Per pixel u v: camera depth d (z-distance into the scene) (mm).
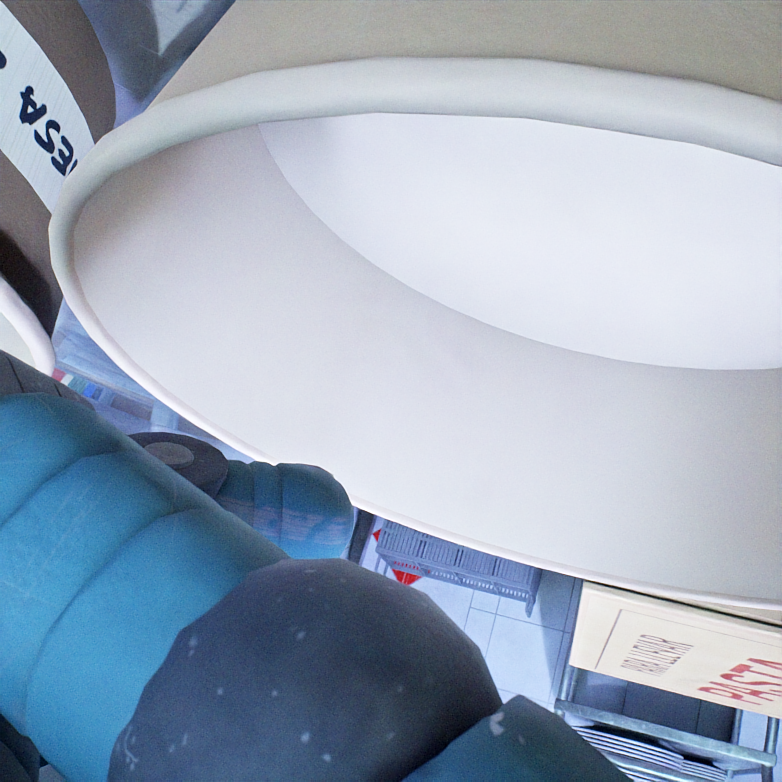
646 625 280
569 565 218
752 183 156
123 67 199
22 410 55
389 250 217
